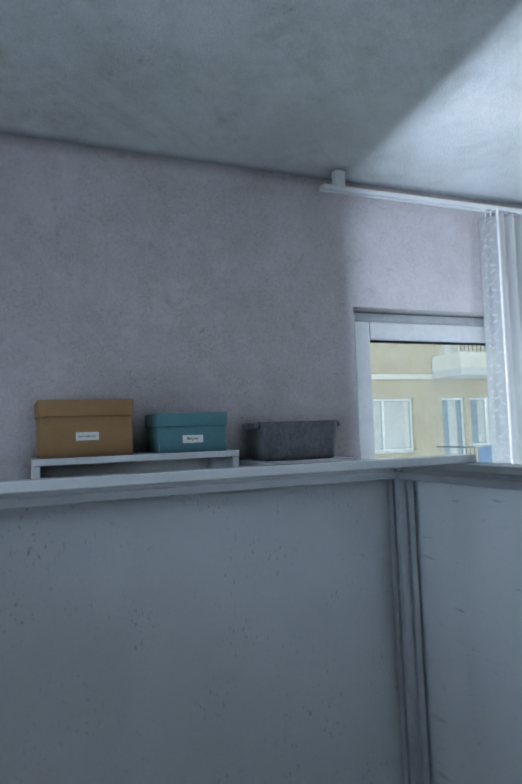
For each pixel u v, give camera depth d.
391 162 2.111
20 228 1.823
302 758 1.223
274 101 1.697
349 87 1.642
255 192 2.119
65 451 1.592
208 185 2.056
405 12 1.360
